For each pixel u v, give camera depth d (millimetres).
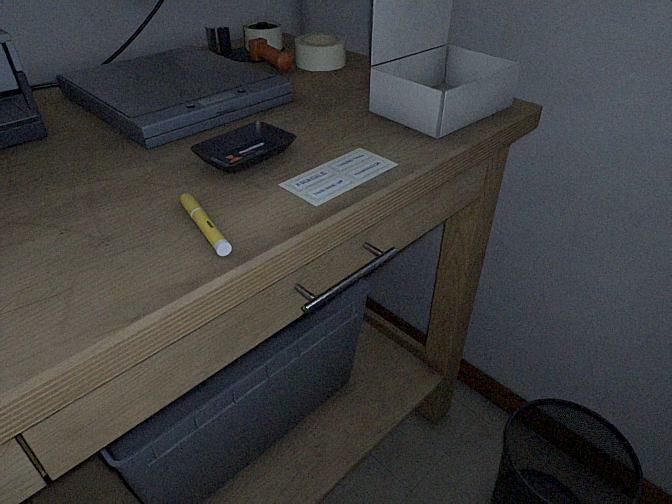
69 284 490
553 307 1151
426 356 1258
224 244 519
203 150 693
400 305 1568
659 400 1059
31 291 481
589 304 1080
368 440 1100
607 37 837
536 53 932
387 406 1170
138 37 1065
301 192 629
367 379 1232
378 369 1257
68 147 734
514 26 940
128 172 673
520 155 1045
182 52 993
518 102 880
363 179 656
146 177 662
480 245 1022
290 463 1057
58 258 523
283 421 1064
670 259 918
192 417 806
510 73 808
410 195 676
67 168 682
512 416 1069
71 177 662
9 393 387
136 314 456
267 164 692
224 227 569
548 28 898
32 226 570
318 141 752
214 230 536
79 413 474
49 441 463
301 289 622
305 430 1119
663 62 796
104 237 553
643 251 947
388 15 778
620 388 1115
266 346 1314
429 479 1255
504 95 827
